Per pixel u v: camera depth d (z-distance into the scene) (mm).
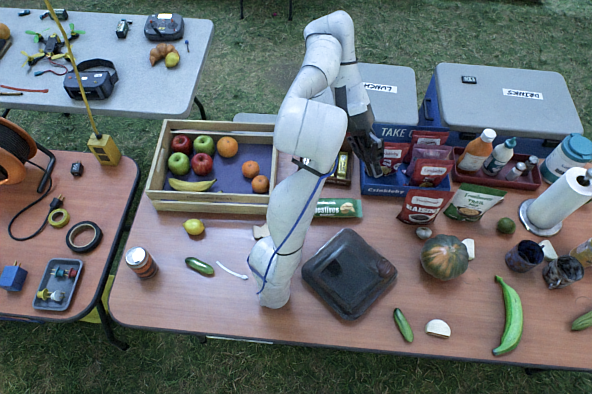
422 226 1322
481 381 1750
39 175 1407
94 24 1848
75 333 1833
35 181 1394
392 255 1267
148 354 1791
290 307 1178
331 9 3128
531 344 1130
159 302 1180
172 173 1405
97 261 1243
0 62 1709
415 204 1232
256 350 1807
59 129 2461
